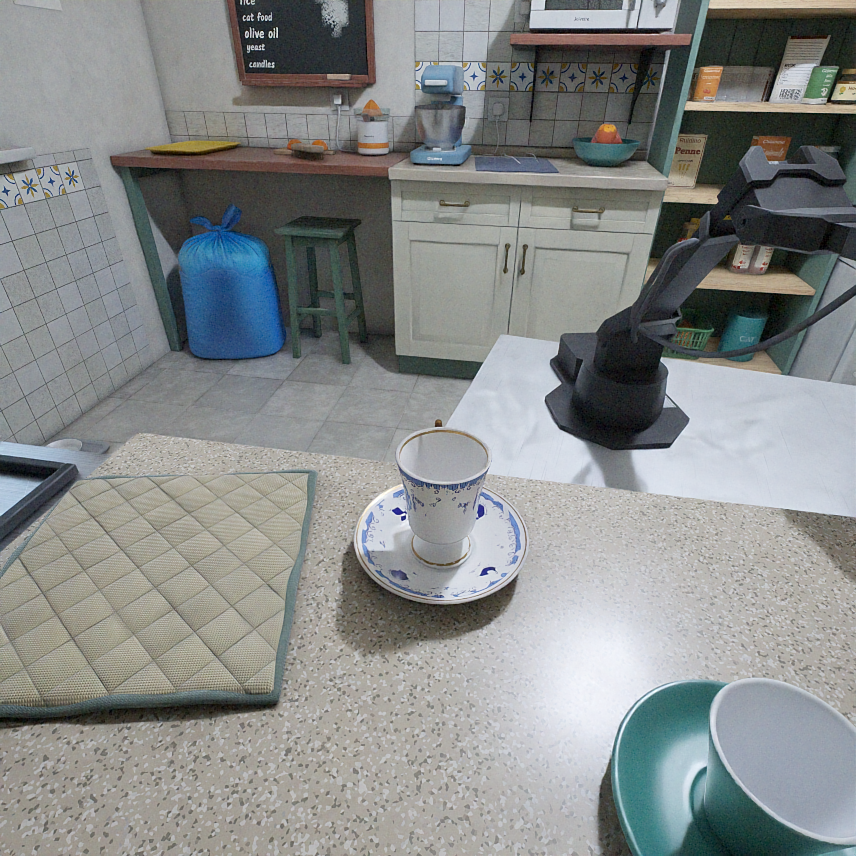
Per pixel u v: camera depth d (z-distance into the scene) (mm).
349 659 308
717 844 229
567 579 359
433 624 328
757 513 416
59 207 1987
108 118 2178
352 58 2244
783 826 183
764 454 755
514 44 1804
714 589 353
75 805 245
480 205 2035
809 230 426
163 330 2656
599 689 294
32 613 317
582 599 345
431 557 358
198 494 409
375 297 2818
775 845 198
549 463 732
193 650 298
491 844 234
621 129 2217
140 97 2339
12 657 293
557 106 2213
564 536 393
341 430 2128
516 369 967
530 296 2190
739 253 2225
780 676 302
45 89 1888
